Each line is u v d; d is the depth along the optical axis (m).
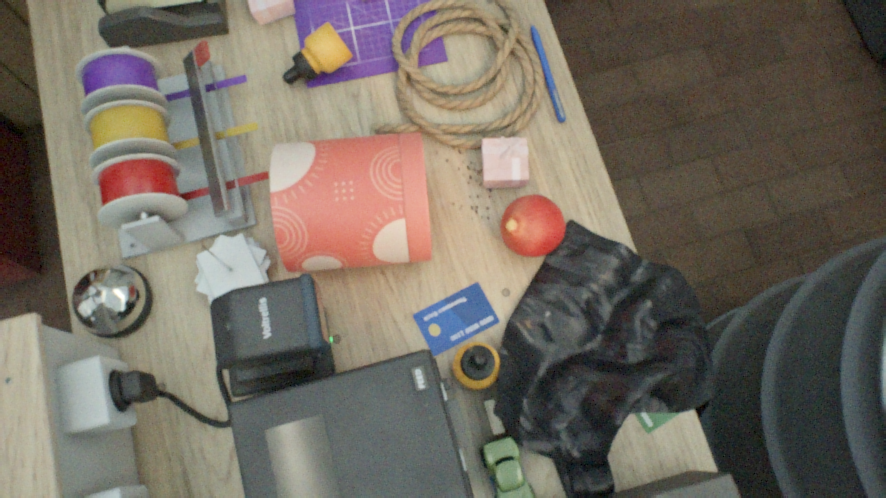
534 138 0.853
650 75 1.902
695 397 0.756
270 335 0.608
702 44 1.928
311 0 0.904
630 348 0.756
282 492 0.606
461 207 0.830
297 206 0.687
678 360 0.724
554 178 0.839
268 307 0.614
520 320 0.784
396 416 0.624
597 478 0.715
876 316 0.895
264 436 0.620
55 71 0.882
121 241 0.815
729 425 1.283
